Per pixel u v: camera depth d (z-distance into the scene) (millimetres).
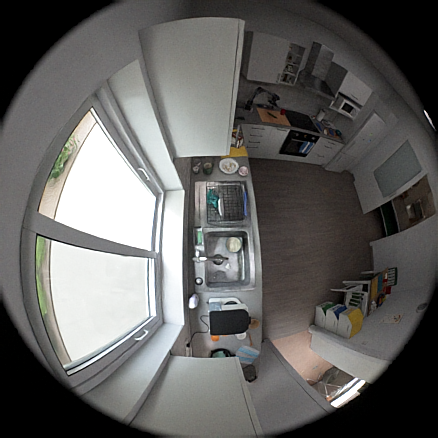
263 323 1645
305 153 2232
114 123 421
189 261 1128
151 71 311
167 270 897
